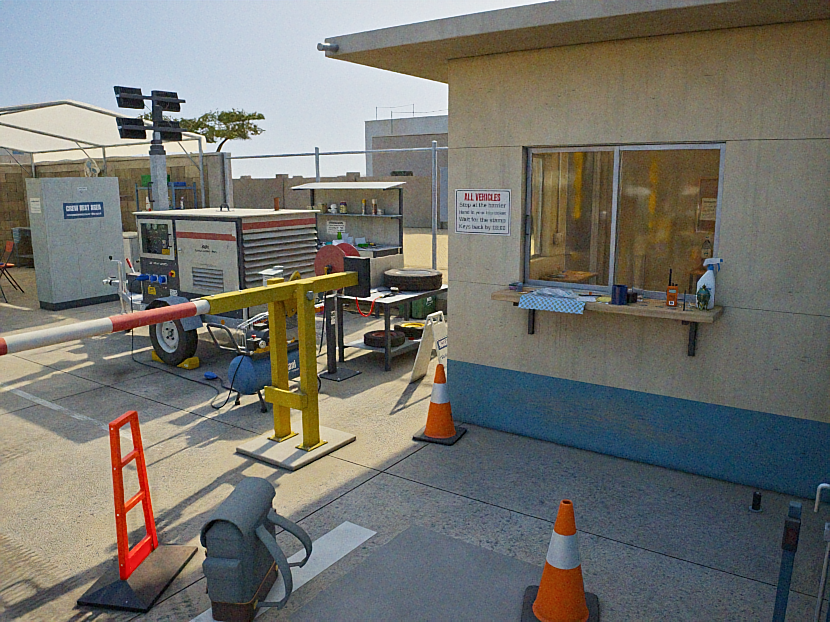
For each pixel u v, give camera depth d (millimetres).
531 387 4329
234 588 2449
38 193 8587
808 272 3302
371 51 4000
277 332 4160
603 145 3867
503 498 3546
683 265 6448
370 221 8821
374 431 4520
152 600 2622
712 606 2593
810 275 3299
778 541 3057
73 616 2544
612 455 4081
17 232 13157
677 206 6389
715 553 2974
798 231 3298
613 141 3763
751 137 3351
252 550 2525
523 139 4076
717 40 3362
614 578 2804
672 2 2962
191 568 2893
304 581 2802
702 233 6277
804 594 2646
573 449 4187
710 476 3754
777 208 3337
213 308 3540
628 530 3196
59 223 8769
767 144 3313
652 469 3876
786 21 3144
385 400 5161
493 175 4235
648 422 3916
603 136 3791
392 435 4447
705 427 3727
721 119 3418
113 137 10828
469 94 4235
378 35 3908
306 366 4038
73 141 11494
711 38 3377
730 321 3560
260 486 2725
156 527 3243
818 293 3291
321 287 4246
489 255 4348
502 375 4440
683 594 2678
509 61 4042
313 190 9298
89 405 5046
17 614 2544
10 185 13445
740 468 3650
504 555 2997
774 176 3320
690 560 2924
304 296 3958
